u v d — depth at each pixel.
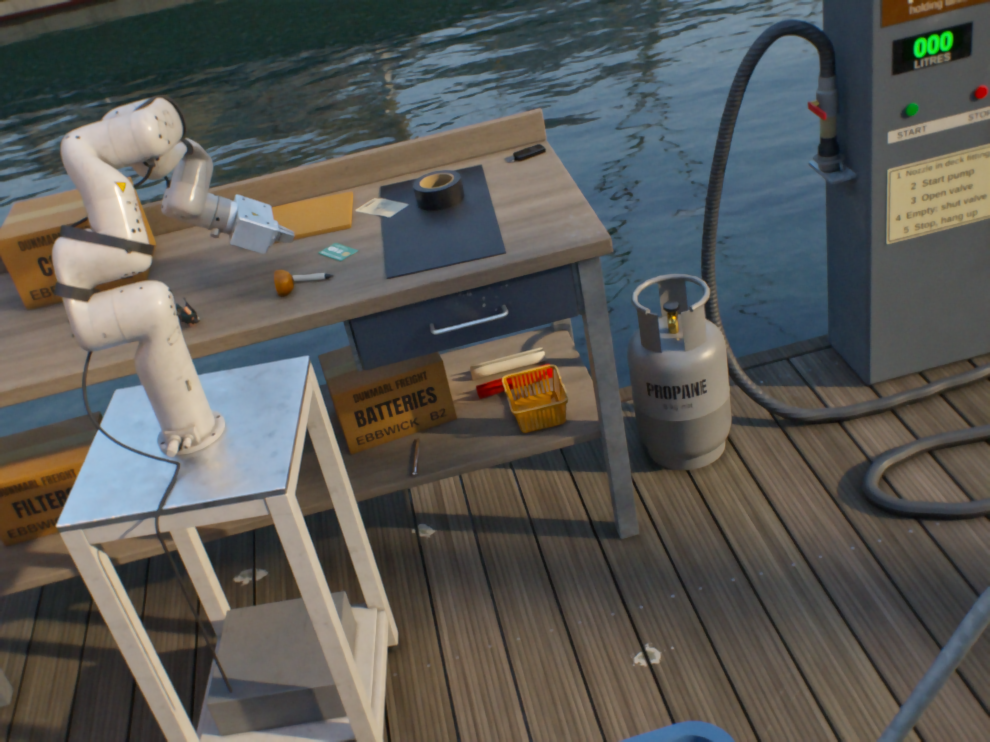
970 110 2.740
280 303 2.339
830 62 2.725
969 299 3.039
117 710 2.620
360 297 2.297
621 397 3.306
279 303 2.339
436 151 2.786
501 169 2.721
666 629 2.526
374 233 2.544
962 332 3.094
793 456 2.945
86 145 1.889
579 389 2.805
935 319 3.053
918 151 2.771
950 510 2.634
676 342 2.815
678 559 2.704
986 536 2.588
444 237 2.453
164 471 1.963
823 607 2.497
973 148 2.795
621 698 2.388
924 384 3.099
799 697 2.309
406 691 2.511
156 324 1.870
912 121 2.725
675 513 2.842
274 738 2.274
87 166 1.849
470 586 2.755
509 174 2.687
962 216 2.893
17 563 2.622
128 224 1.862
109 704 2.641
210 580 2.475
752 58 2.699
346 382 2.688
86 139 1.893
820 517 2.737
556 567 2.756
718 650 2.450
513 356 2.938
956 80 2.690
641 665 2.453
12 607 3.000
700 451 2.921
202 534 2.590
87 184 1.850
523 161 2.738
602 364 2.513
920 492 2.747
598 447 3.125
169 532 2.617
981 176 2.842
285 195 2.770
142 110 1.903
